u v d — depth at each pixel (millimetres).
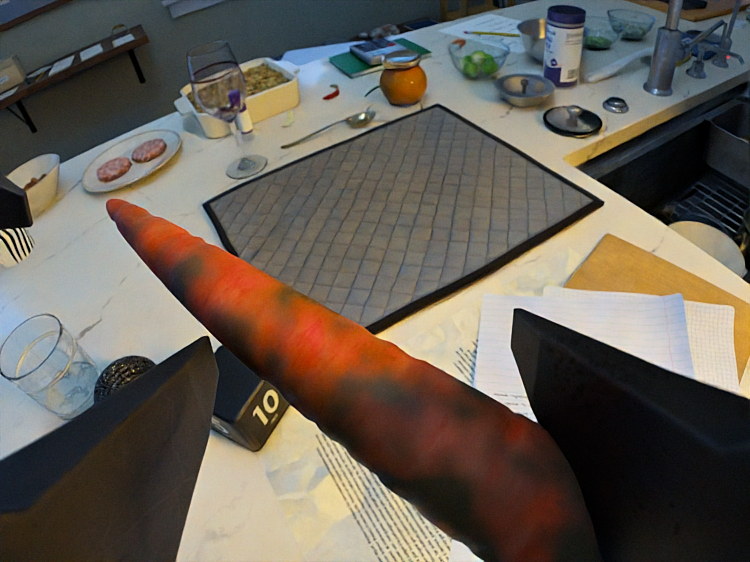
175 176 766
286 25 2398
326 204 633
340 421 81
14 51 1747
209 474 384
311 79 990
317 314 89
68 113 2072
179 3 2029
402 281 508
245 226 620
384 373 82
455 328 463
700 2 1128
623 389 59
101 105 2145
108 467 56
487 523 71
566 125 696
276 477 376
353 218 603
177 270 95
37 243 693
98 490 53
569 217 544
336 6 2466
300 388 83
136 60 2101
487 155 666
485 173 636
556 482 72
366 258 545
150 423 67
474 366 429
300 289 524
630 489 58
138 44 1764
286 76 906
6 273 648
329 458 383
